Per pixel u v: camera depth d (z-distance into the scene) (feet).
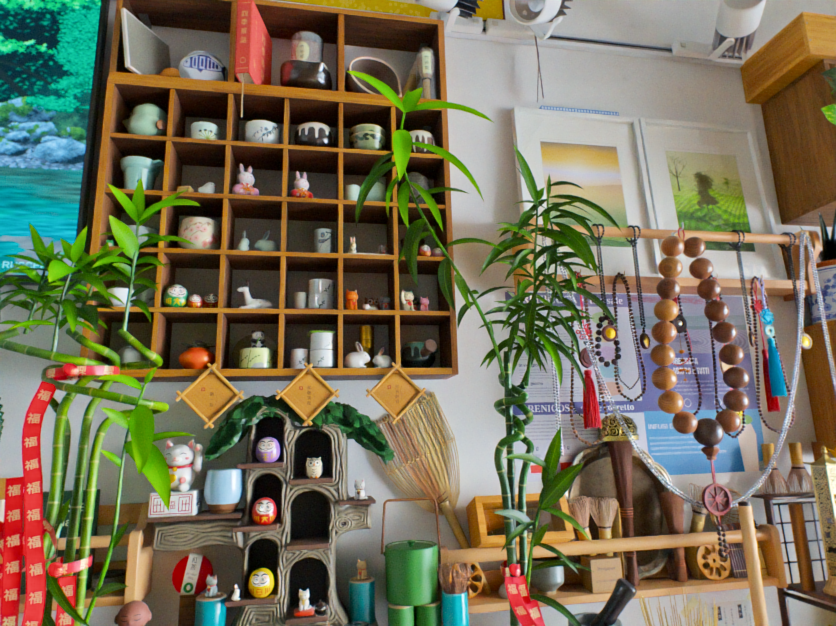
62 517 2.747
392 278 3.634
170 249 3.334
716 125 4.620
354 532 3.499
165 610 3.220
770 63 4.563
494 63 4.431
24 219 3.333
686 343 4.217
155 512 3.010
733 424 3.591
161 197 3.424
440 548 3.291
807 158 4.377
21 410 3.300
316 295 3.480
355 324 3.769
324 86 3.785
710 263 3.813
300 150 3.634
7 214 3.321
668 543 3.576
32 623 2.472
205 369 3.222
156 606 3.216
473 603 3.306
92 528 3.142
